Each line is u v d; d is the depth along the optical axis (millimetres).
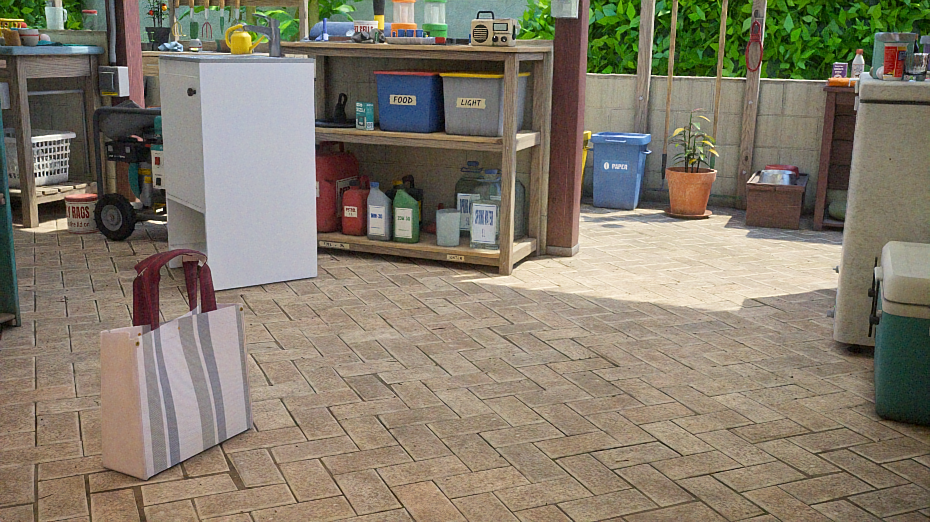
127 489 2081
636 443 2372
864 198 2938
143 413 2099
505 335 3209
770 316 3485
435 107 4070
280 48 3844
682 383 2784
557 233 4361
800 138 5528
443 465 2221
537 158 4250
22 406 2526
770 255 4466
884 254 2763
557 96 4231
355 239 4234
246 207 3669
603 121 5927
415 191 4367
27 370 2790
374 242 4200
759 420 2524
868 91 2873
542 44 4200
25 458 2222
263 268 3759
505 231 3963
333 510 2004
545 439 2385
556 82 4219
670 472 2208
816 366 2950
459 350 3045
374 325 3280
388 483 2136
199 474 2160
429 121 4038
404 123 4078
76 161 5287
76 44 5067
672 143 5802
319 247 4476
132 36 5057
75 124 5238
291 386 2701
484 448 2318
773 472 2219
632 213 5488
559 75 4208
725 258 4391
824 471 2234
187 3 6809
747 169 5603
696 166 5777
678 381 2796
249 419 2398
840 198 5517
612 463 2250
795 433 2449
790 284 3953
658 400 2645
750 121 5542
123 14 4985
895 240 2931
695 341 3172
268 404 2568
